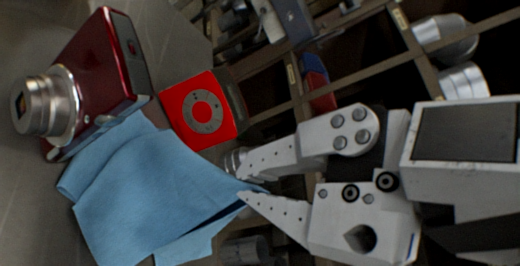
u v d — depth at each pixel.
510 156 0.060
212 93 0.257
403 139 0.100
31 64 0.195
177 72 0.333
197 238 0.212
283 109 1.527
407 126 0.100
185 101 0.275
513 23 1.164
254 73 1.894
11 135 0.175
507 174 0.060
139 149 0.227
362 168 0.113
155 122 0.283
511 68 1.291
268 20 1.269
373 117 0.103
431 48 1.043
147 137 0.228
